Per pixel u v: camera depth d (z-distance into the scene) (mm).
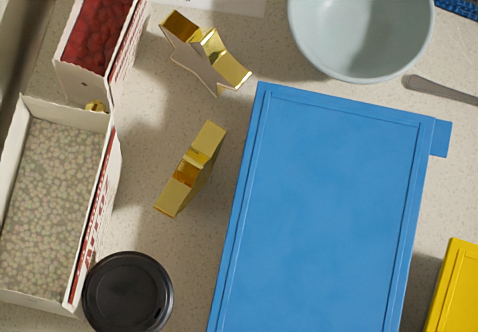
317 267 1005
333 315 997
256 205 1016
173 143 1109
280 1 1137
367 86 1119
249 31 1131
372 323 995
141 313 965
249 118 1114
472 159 1104
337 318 996
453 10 1127
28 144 982
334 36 1119
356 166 1023
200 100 1118
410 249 1008
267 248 1009
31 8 1157
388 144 1026
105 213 1025
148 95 1119
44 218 970
